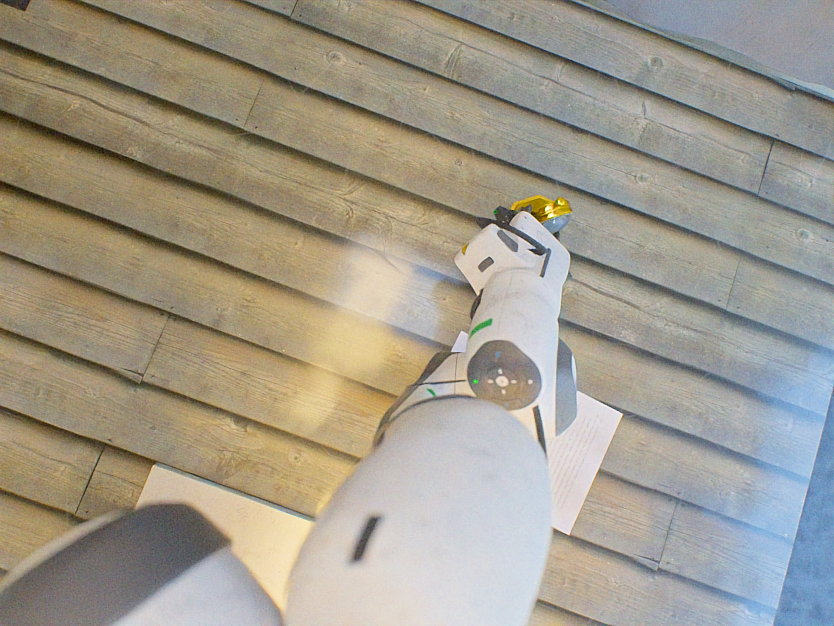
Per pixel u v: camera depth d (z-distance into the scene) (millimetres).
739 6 685
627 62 747
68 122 687
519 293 421
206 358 664
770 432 700
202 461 650
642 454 686
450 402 288
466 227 705
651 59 749
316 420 664
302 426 663
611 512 675
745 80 755
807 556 1449
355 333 680
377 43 726
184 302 670
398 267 693
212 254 679
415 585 146
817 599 1438
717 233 726
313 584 157
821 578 1445
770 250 728
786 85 758
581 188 721
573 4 751
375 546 154
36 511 632
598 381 693
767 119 750
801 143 750
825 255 733
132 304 666
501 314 398
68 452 642
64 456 641
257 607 175
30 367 650
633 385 695
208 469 650
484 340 383
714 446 693
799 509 691
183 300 671
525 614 180
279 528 634
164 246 677
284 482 654
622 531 673
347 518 167
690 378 701
